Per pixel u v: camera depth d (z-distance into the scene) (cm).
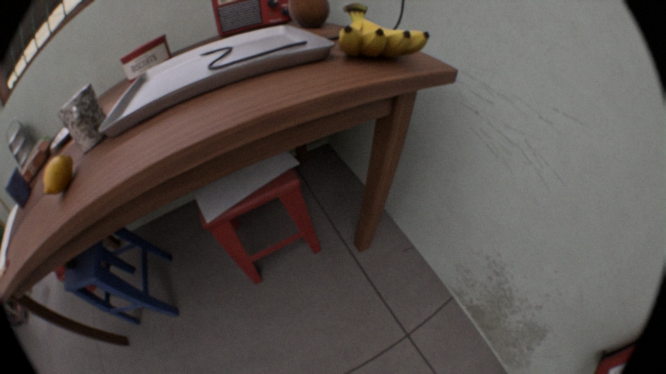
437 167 57.7
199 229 91.7
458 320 62.6
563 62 15.6
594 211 17.0
